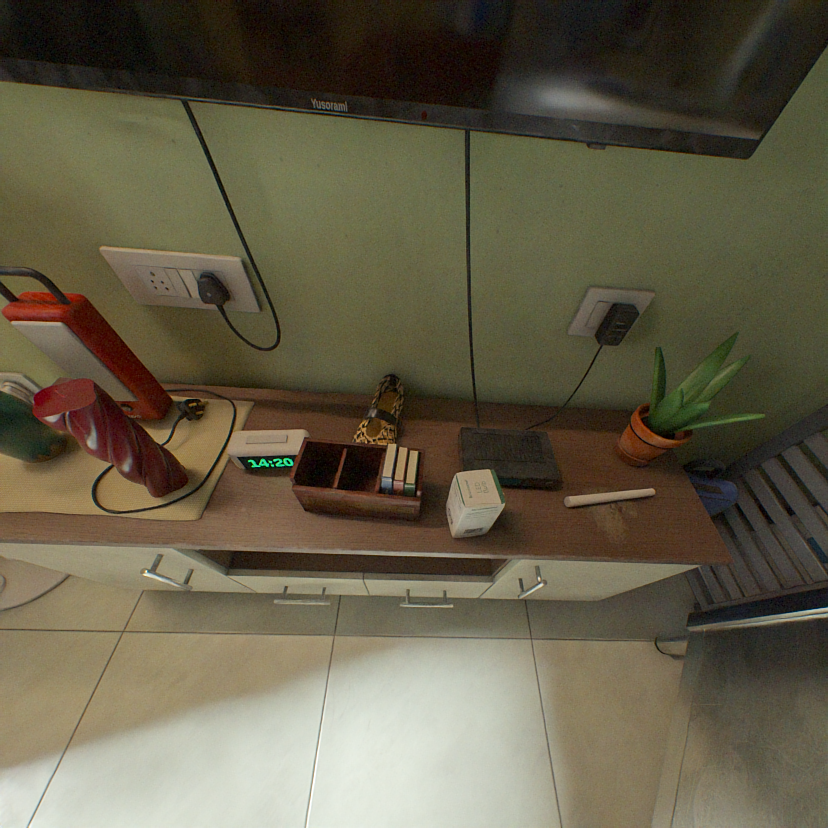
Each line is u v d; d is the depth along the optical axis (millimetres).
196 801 690
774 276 505
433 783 732
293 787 713
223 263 489
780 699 537
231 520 527
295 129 372
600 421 721
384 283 520
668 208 432
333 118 364
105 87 306
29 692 772
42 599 886
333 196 425
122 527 508
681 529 578
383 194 422
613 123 322
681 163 393
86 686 786
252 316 572
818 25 272
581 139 333
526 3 265
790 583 735
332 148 385
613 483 626
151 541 499
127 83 304
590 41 280
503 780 744
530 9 267
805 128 367
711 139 332
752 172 400
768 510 787
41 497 523
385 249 478
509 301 543
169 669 817
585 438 688
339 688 820
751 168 397
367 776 731
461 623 927
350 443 508
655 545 557
